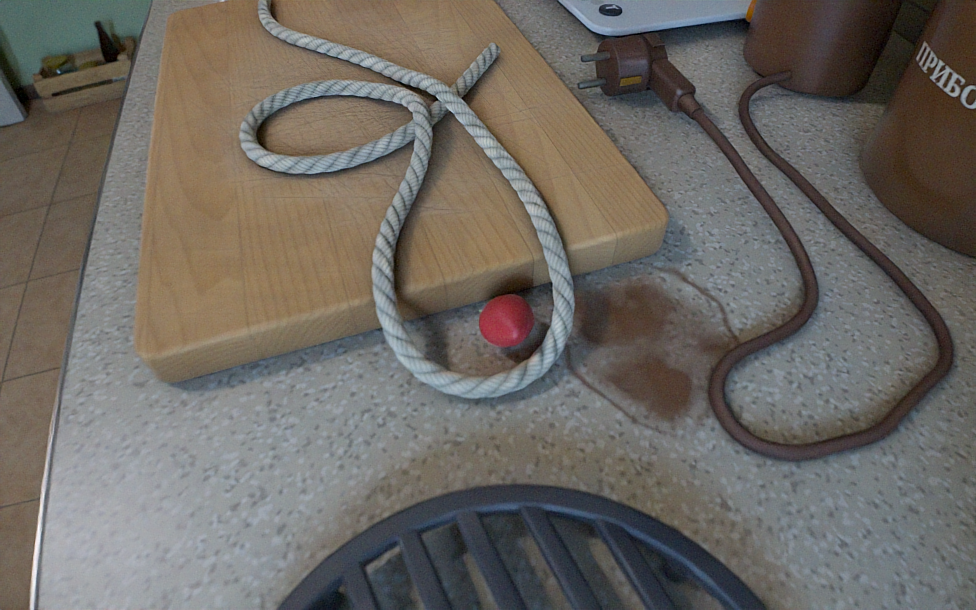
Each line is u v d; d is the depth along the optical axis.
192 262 0.262
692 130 0.363
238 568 0.198
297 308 0.244
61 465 0.221
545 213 0.266
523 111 0.337
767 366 0.250
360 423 0.234
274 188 0.295
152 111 0.386
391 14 0.423
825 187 0.328
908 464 0.219
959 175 0.269
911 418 0.232
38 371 1.272
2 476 1.104
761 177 0.333
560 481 0.218
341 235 0.272
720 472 0.220
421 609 0.190
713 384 0.238
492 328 0.239
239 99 0.351
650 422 0.234
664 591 0.177
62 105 1.969
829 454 0.219
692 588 0.193
